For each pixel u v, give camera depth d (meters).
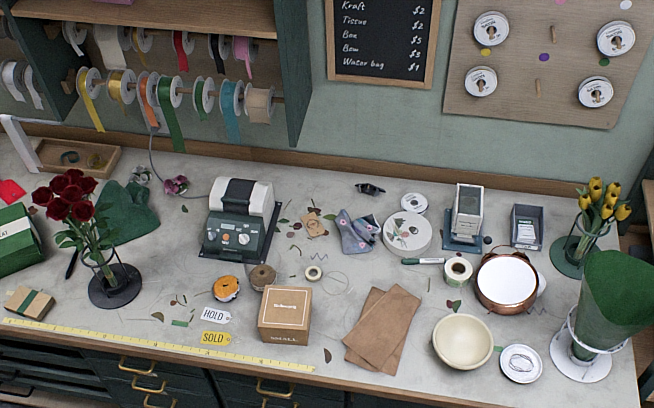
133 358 1.893
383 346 1.724
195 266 1.938
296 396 1.888
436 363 1.713
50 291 1.898
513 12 1.577
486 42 1.621
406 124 1.954
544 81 1.718
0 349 2.093
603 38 1.556
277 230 2.013
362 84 1.865
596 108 1.755
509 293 1.767
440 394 1.658
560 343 1.731
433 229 1.997
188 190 2.133
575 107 1.765
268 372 1.713
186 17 1.530
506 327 1.773
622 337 1.469
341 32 1.727
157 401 2.147
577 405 1.627
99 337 1.795
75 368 2.221
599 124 1.795
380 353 1.710
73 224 1.618
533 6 1.555
